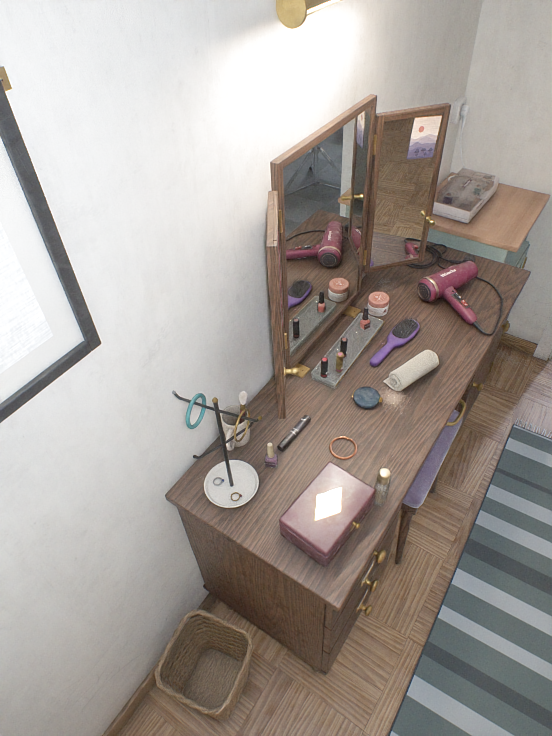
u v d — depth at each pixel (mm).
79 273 785
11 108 587
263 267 1225
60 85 648
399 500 1169
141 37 718
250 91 950
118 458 1038
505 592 1735
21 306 705
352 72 1225
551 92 1813
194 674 1604
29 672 1058
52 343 774
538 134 1918
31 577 954
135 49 718
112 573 1180
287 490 1200
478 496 1995
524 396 2331
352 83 1245
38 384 769
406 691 1548
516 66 1825
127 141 766
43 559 963
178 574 1471
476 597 1728
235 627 1461
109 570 1165
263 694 1565
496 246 1793
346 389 1408
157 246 903
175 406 1137
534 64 1791
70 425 891
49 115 651
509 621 1671
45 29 607
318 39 1063
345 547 1098
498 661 1592
